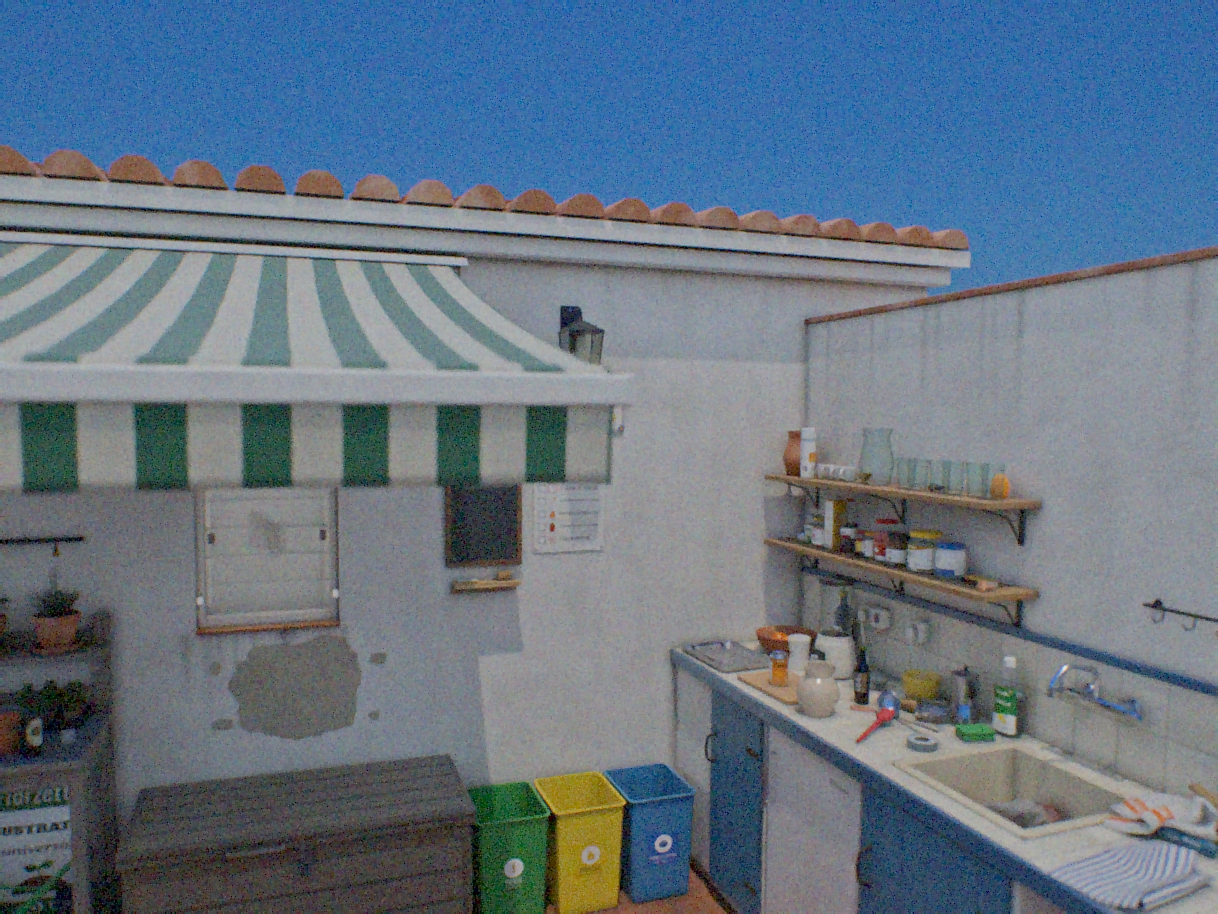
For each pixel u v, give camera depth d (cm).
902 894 240.1
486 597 356.3
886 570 312.9
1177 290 231.0
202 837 275.7
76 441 138.9
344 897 287.7
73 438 138.8
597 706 374.5
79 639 302.1
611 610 374.4
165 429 143.0
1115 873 191.5
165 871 269.5
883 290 411.6
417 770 331.1
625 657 377.7
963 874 218.0
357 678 340.8
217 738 325.0
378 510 340.4
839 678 338.5
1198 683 224.9
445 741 353.6
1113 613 250.8
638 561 377.4
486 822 356.4
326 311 227.1
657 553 380.2
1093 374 256.4
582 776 369.7
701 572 387.6
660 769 381.4
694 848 369.6
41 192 285.4
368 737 343.4
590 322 365.0
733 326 386.8
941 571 297.1
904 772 250.5
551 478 165.6
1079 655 260.1
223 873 275.2
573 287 361.8
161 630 316.9
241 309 218.2
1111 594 251.4
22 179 283.4
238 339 177.3
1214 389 221.9
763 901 315.9
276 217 318.3
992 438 294.3
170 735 319.6
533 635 363.6
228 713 325.9
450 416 158.3
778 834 305.2
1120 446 248.2
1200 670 226.1
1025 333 280.3
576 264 361.8
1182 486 230.6
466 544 351.2
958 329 308.6
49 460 137.9
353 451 153.3
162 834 277.1
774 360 394.3
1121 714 239.3
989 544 296.1
